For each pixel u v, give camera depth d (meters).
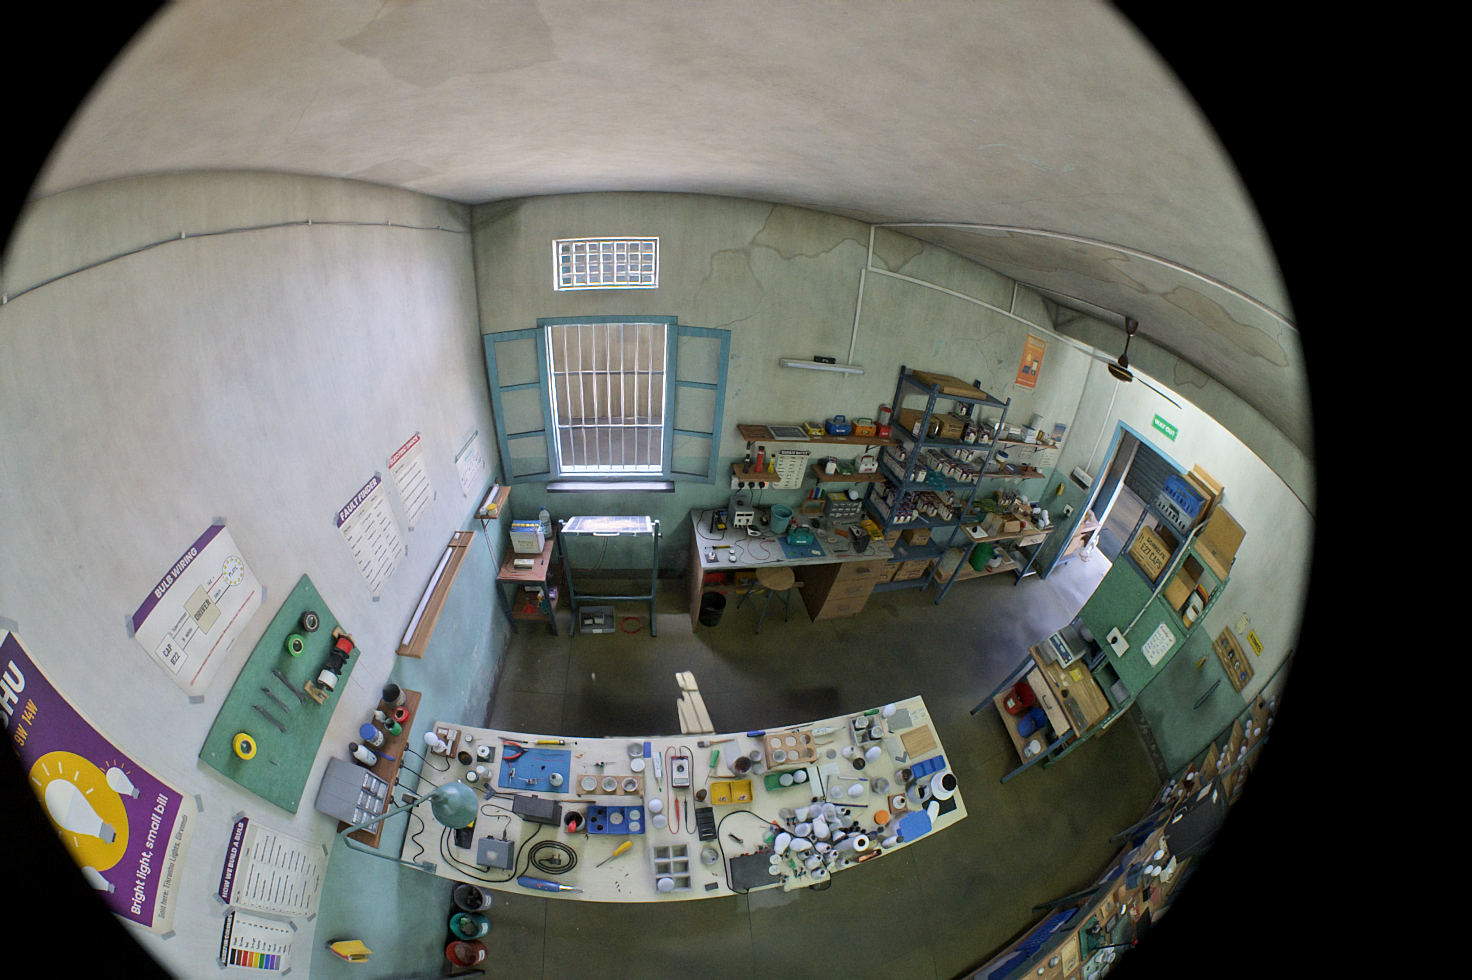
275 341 0.668
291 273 0.665
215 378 0.489
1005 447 2.600
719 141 0.879
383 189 0.956
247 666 0.533
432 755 1.275
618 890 0.872
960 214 0.951
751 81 0.470
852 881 1.139
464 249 1.762
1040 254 0.905
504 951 0.867
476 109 0.563
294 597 0.752
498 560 2.574
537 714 2.204
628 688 2.405
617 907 1.174
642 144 0.953
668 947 0.962
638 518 2.648
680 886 0.882
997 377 2.248
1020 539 2.492
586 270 2.070
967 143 0.417
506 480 2.580
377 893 0.627
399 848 0.874
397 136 0.587
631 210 1.804
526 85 0.491
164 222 0.213
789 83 0.447
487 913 1.053
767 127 0.710
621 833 1.055
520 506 2.869
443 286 1.604
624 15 0.277
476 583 2.157
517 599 2.813
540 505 2.866
